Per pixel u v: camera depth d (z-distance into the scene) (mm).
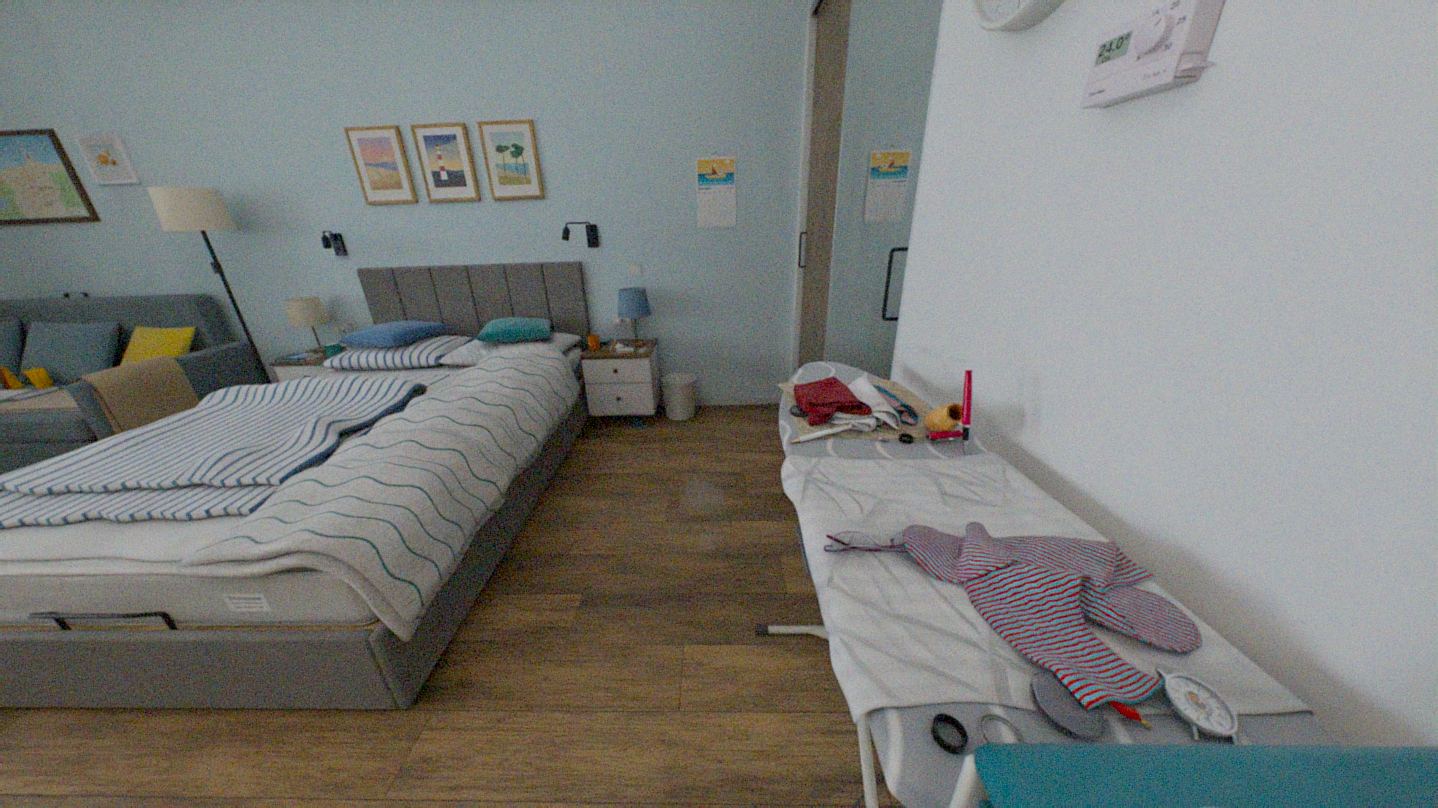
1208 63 436
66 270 2853
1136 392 528
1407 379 321
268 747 1122
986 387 821
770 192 2570
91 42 2375
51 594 1091
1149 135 506
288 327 2962
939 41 965
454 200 2610
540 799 1002
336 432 1577
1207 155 447
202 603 1089
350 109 2464
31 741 1154
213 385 2755
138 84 2444
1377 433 336
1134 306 528
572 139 2492
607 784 1025
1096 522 588
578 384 2489
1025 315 714
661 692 1221
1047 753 199
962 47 875
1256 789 184
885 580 463
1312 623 375
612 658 1321
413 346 2495
